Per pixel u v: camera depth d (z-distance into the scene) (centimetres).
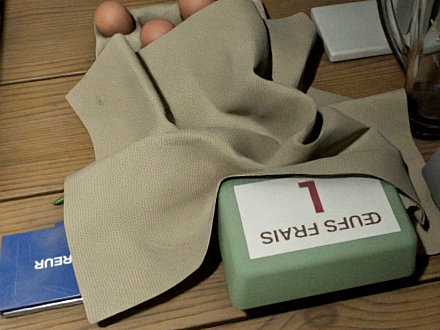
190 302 44.6
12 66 61.4
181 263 44.3
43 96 58.6
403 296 45.1
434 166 46.5
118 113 53.7
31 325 43.3
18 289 43.3
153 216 47.1
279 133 53.3
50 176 52.2
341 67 61.8
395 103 52.7
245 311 44.2
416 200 44.0
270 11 67.8
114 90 52.9
